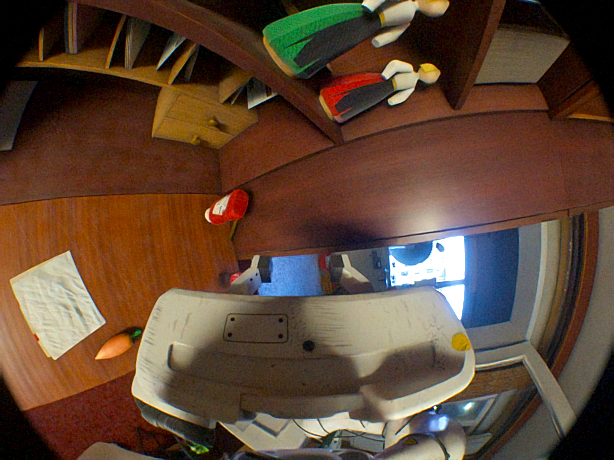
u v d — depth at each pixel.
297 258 2.292
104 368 0.164
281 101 0.412
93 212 0.223
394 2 0.063
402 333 0.075
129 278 0.290
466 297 2.003
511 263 0.988
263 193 0.505
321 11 0.090
